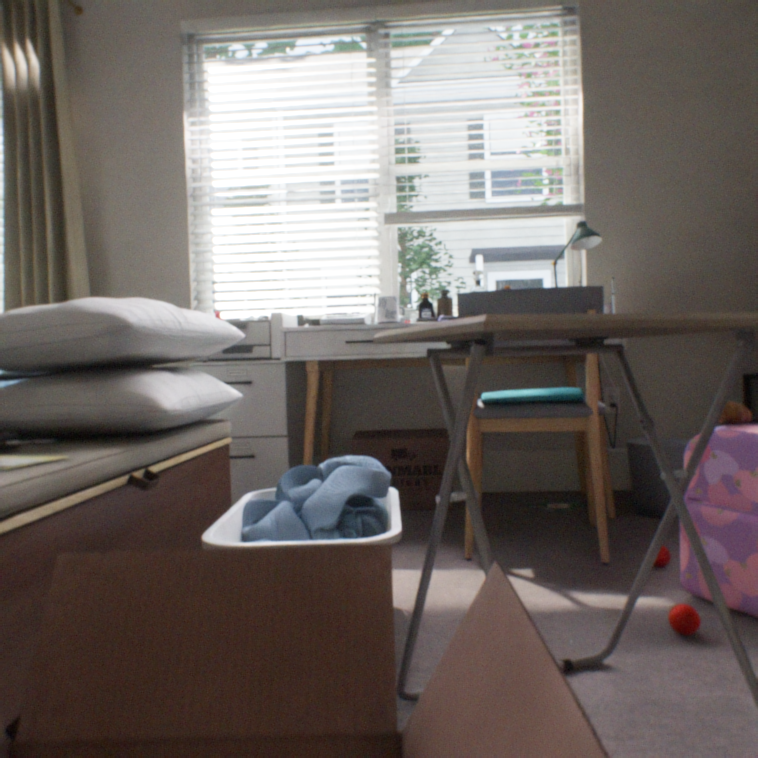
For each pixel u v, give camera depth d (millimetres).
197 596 575
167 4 3123
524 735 326
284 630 559
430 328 901
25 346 1318
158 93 3136
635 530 2303
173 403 1367
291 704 530
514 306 1980
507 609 434
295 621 562
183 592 577
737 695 1173
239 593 575
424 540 2259
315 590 574
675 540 2164
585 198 3002
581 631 1468
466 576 1867
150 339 1378
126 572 586
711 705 1142
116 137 3157
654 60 2966
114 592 578
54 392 1346
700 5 2946
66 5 3159
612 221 2996
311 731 520
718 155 2955
